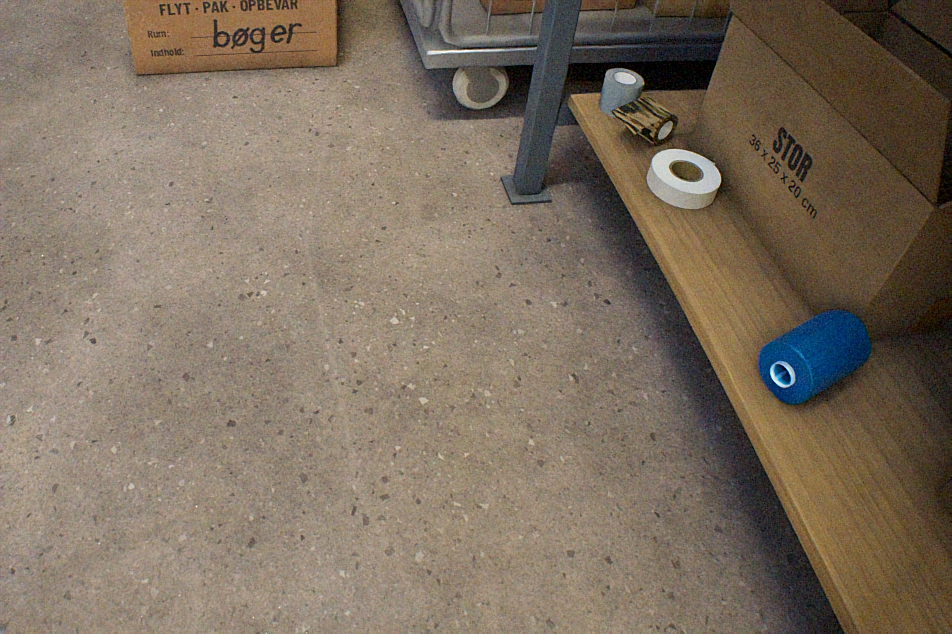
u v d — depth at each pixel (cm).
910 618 50.0
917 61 80.9
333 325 100.5
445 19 117.3
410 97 141.8
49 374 94.8
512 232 113.4
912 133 55.3
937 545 54.1
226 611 72.2
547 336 98.1
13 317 102.2
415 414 89.7
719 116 88.4
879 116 59.6
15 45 162.0
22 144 133.2
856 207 66.2
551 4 97.1
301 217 116.8
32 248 112.6
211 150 130.3
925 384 66.3
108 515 80.2
